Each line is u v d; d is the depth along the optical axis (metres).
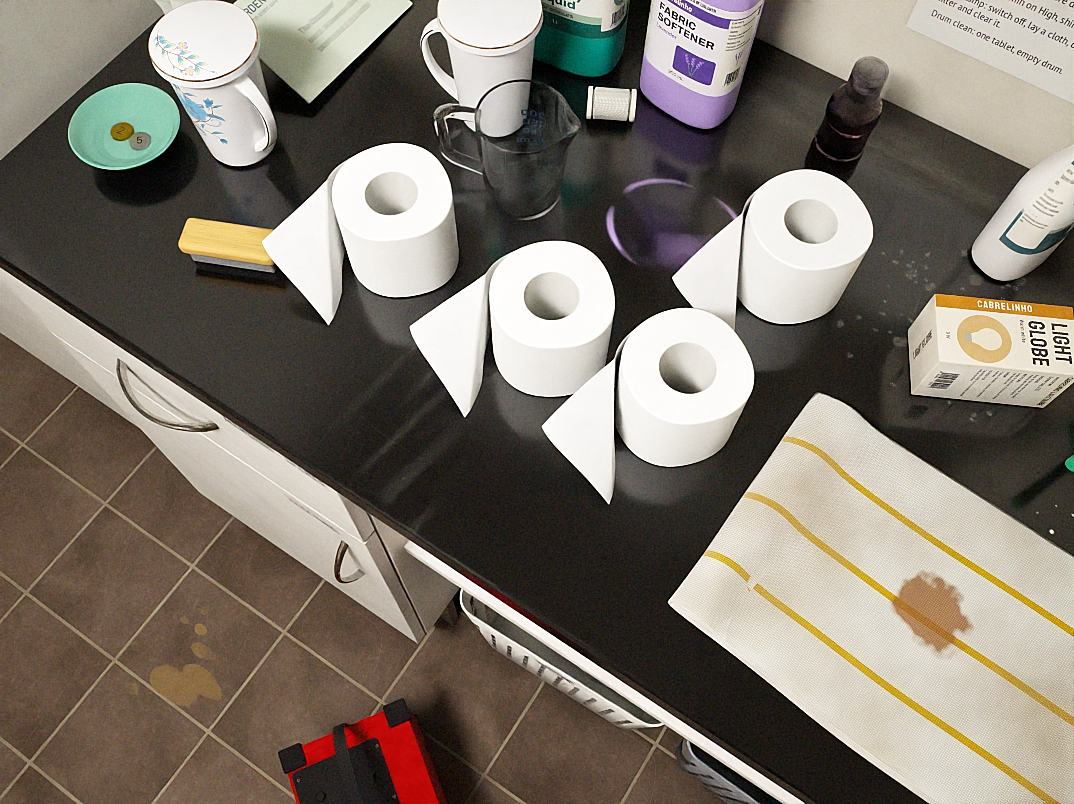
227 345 0.825
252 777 1.522
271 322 0.835
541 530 0.761
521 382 0.793
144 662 1.593
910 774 0.682
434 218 0.774
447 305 0.769
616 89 0.910
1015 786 0.681
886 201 0.895
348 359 0.821
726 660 0.721
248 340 0.827
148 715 1.558
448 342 0.775
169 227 0.874
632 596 0.740
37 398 1.787
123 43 0.985
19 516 1.693
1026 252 0.814
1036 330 0.769
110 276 0.852
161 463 1.737
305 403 0.803
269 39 0.915
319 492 0.887
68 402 1.784
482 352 0.798
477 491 0.774
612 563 0.751
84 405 1.782
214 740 1.544
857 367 0.824
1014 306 0.778
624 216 0.885
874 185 0.903
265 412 0.800
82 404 1.783
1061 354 0.760
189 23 0.799
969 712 0.702
